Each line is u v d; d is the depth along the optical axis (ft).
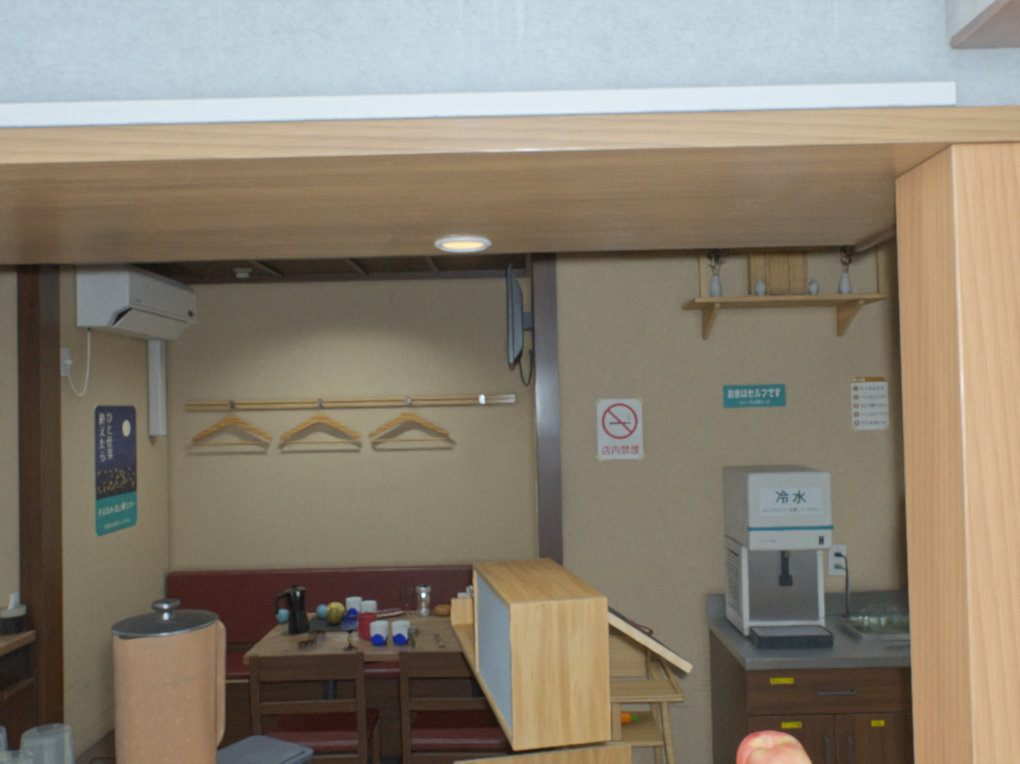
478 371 15.272
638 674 10.622
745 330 11.173
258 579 14.929
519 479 15.226
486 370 15.273
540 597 5.235
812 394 11.152
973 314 2.747
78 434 12.145
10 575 11.119
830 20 2.787
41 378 11.162
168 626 3.201
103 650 12.727
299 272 15.088
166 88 2.787
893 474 11.125
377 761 11.669
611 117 2.742
